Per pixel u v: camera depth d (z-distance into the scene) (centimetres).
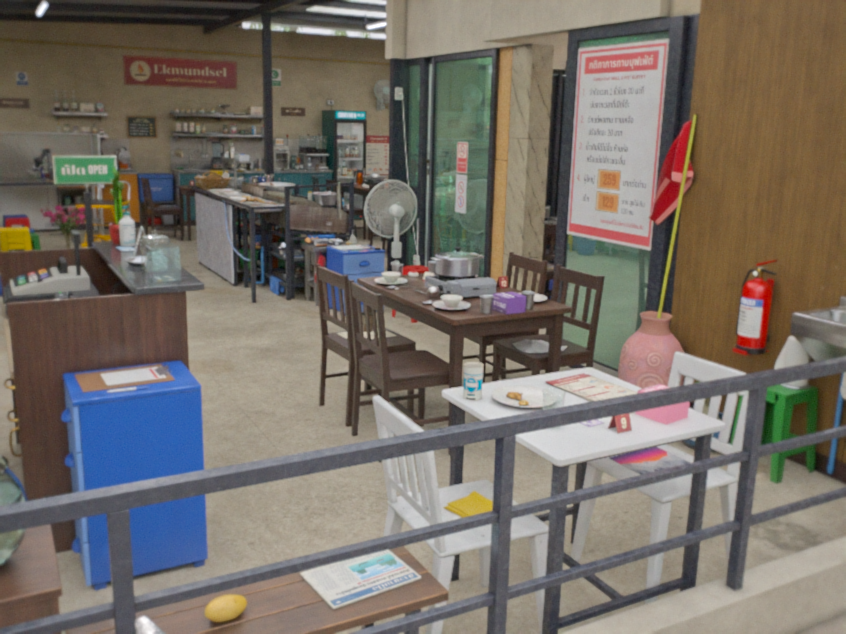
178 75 1310.2
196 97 1330.7
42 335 301.9
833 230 397.4
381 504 369.0
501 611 218.1
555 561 247.8
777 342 431.4
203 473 171.7
